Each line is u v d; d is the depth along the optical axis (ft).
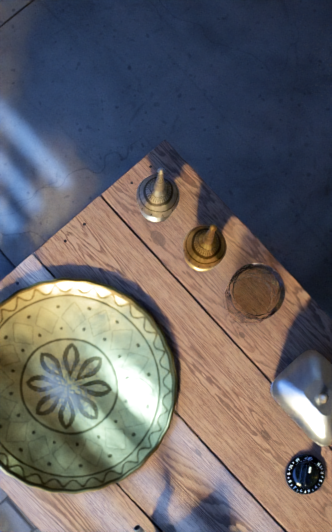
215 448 4.719
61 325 4.780
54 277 4.954
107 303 4.807
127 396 4.732
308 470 4.606
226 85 7.732
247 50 7.793
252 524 4.661
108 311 4.801
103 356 4.761
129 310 4.793
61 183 7.541
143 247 4.878
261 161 7.633
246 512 4.670
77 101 7.661
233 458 4.714
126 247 4.875
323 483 4.708
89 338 4.774
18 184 7.527
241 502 4.678
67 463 4.664
